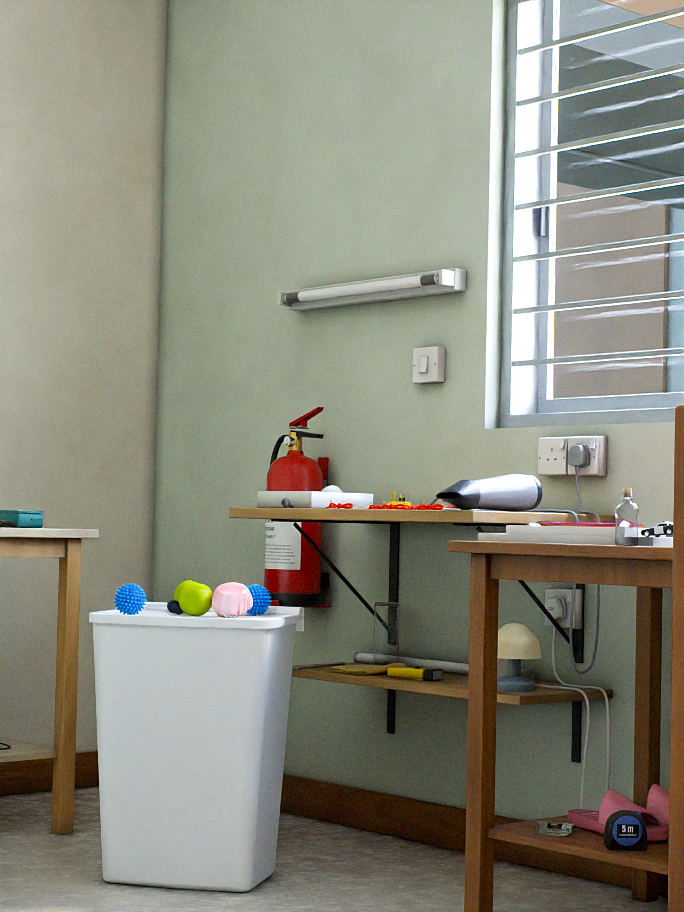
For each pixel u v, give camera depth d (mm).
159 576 5002
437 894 3554
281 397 4617
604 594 3750
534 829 3213
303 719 4490
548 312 4100
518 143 4086
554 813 3830
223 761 3524
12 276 4735
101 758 3590
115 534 4948
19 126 4757
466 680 3853
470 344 4092
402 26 4321
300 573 4330
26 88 4774
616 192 3844
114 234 4962
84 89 4901
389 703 4240
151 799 3556
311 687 4472
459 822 4033
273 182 4684
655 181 3763
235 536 4741
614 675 3720
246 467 4718
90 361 4900
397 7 4338
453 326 4137
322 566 4460
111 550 4938
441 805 4083
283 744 3710
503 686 3621
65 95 4858
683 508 1511
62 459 4833
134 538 4992
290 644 3710
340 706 4384
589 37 3931
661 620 3564
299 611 3742
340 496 3978
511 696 3540
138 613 3625
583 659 3787
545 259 4113
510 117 4094
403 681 3793
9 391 4723
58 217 4837
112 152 4962
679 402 3796
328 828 4295
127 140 4997
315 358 4518
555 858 3807
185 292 4967
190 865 3537
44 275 4803
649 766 3530
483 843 3199
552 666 3854
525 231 4097
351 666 4010
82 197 4891
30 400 4767
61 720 4138
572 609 3602
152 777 3554
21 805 4534
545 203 4003
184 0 5035
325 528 4458
